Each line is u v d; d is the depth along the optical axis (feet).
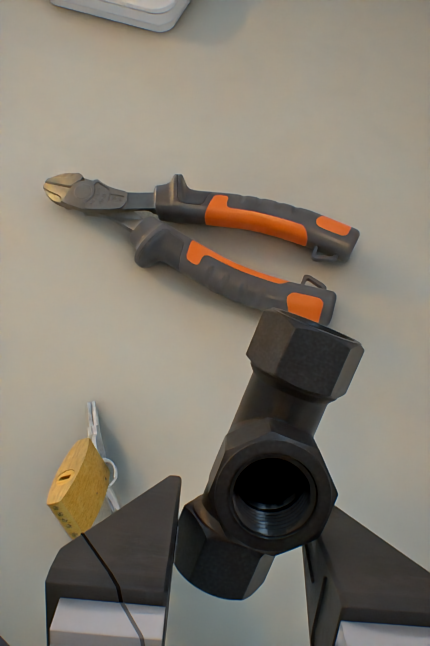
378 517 0.891
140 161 1.193
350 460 0.928
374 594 0.399
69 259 1.103
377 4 1.358
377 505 0.899
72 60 1.321
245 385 0.986
